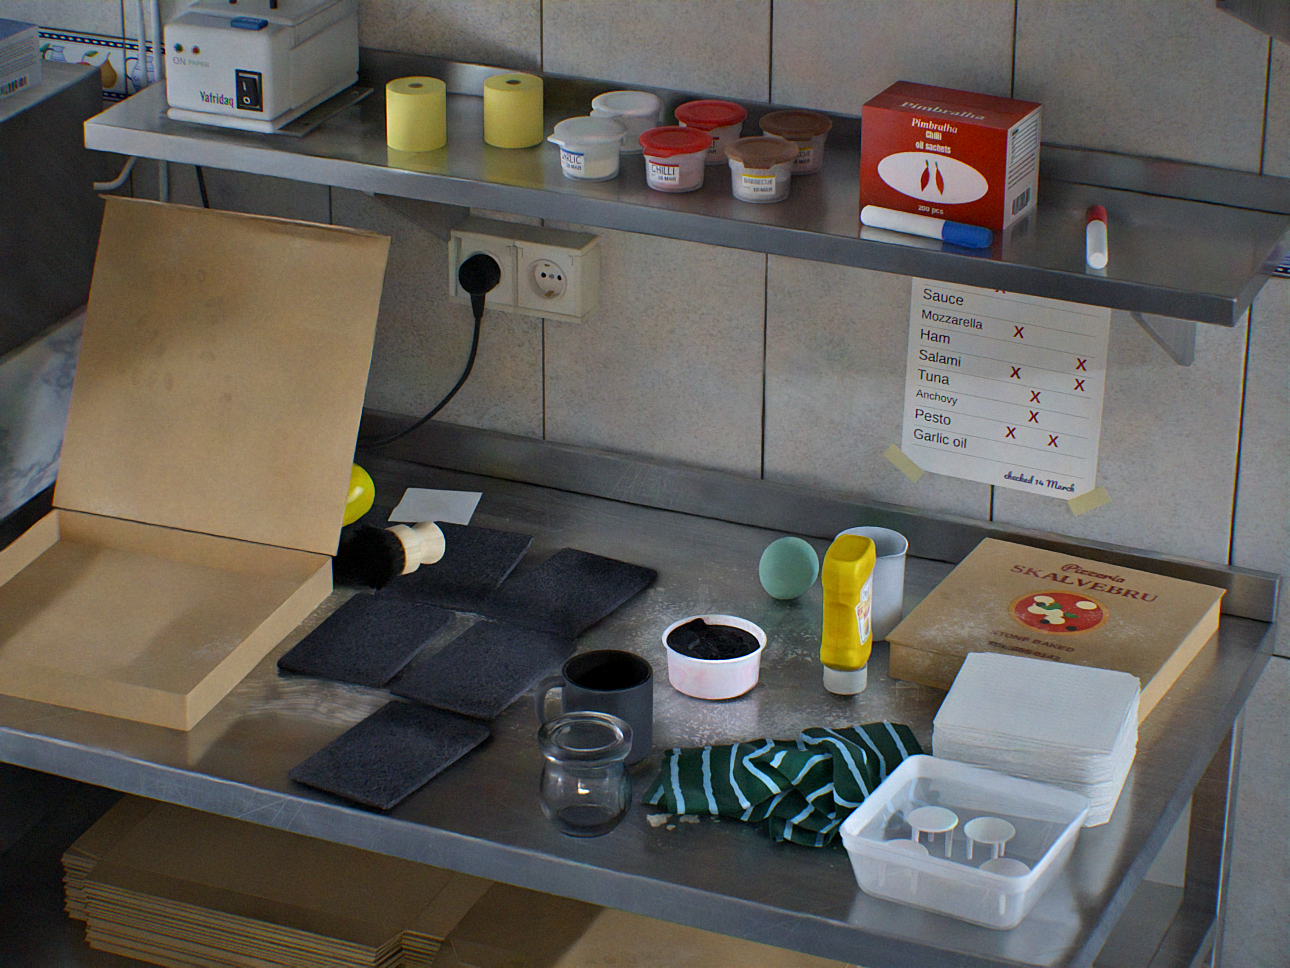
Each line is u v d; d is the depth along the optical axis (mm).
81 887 3488
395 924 3355
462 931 3345
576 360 3697
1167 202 3326
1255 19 3002
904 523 3558
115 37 3783
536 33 3567
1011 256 3186
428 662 3326
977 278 3190
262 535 3497
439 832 3049
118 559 3542
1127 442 3471
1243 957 3643
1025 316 3462
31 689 3260
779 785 3072
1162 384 3431
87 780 3196
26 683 3260
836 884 2968
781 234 3255
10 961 3429
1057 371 3470
